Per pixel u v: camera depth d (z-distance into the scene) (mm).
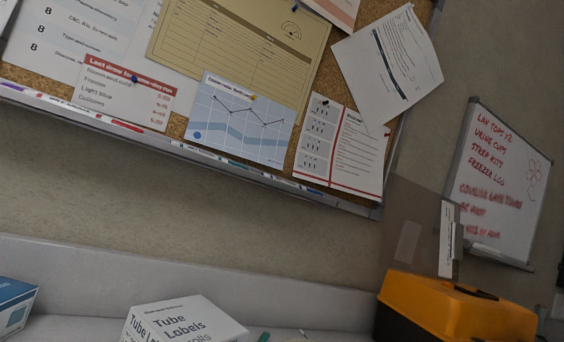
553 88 1022
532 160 961
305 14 513
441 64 726
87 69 374
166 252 452
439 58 720
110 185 409
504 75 866
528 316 628
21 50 343
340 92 570
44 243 363
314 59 528
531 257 1050
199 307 397
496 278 944
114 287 404
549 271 1134
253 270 526
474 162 804
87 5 369
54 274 370
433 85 664
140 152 424
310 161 542
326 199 499
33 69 350
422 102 704
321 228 591
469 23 766
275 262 547
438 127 741
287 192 461
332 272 615
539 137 1003
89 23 372
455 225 720
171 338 307
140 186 427
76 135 386
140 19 398
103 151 402
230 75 461
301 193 473
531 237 1005
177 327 332
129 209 423
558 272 1176
